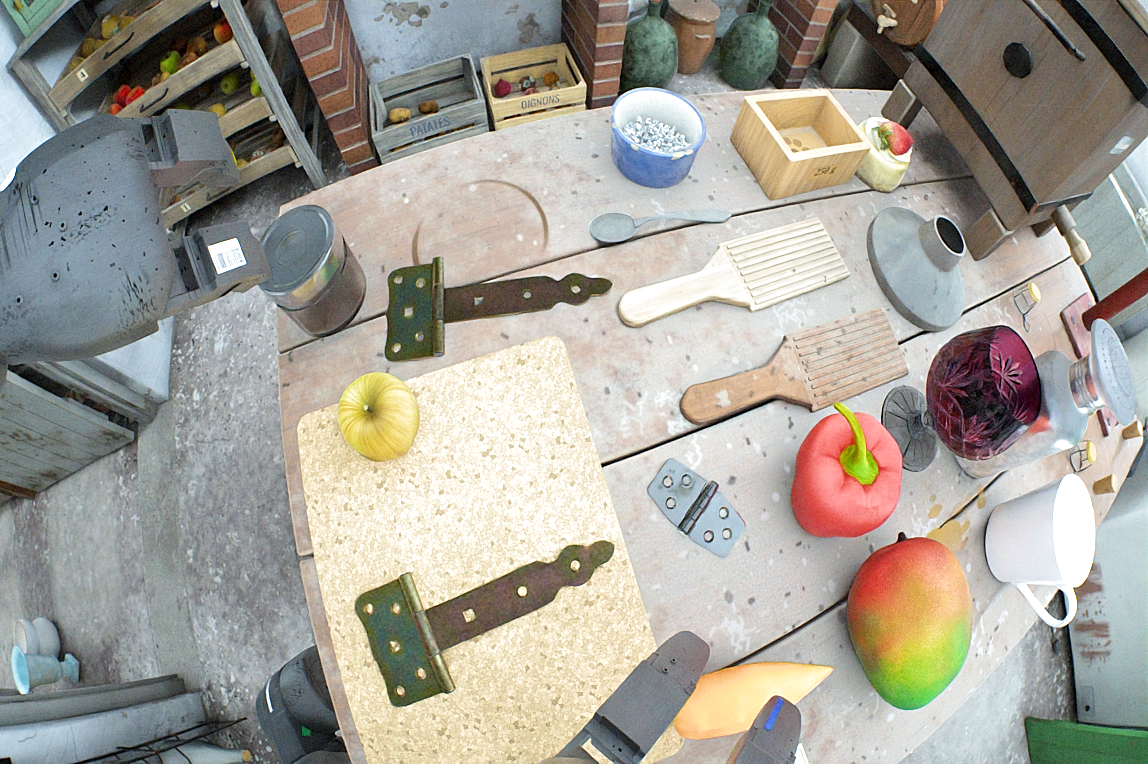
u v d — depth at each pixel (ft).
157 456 3.560
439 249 1.216
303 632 3.201
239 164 3.813
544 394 1.087
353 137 4.217
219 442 3.682
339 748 1.152
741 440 1.080
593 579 0.955
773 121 1.362
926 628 0.686
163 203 3.676
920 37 3.846
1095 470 1.084
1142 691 1.730
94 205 0.307
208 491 3.513
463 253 1.215
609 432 1.073
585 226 1.260
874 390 1.142
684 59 5.315
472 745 0.816
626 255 1.234
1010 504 0.941
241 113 3.208
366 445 0.894
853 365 1.137
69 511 3.175
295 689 1.192
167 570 3.196
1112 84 0.547
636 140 1.289
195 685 2.857
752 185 1.353
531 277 1.186
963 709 3.054
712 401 1.071
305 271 0.911
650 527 1.006
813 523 0.885
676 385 1.119
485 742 0.820
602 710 0.499
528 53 4.967
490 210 1.266
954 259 1.096
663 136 1.341
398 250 1.212
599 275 1.209
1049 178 0.907
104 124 0.309
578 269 1.212
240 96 3.517
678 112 1.302
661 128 1.333
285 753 1.066
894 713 0.848
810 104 1.330
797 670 0.780
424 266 1.185
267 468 3.645
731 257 1.229
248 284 0.599
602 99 5.015
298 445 1.019
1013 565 0.856
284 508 3.540
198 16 2.906
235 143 4.103
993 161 1.116
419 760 0.792
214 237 0.496
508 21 4.900
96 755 1.354
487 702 0.853
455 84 5.082
